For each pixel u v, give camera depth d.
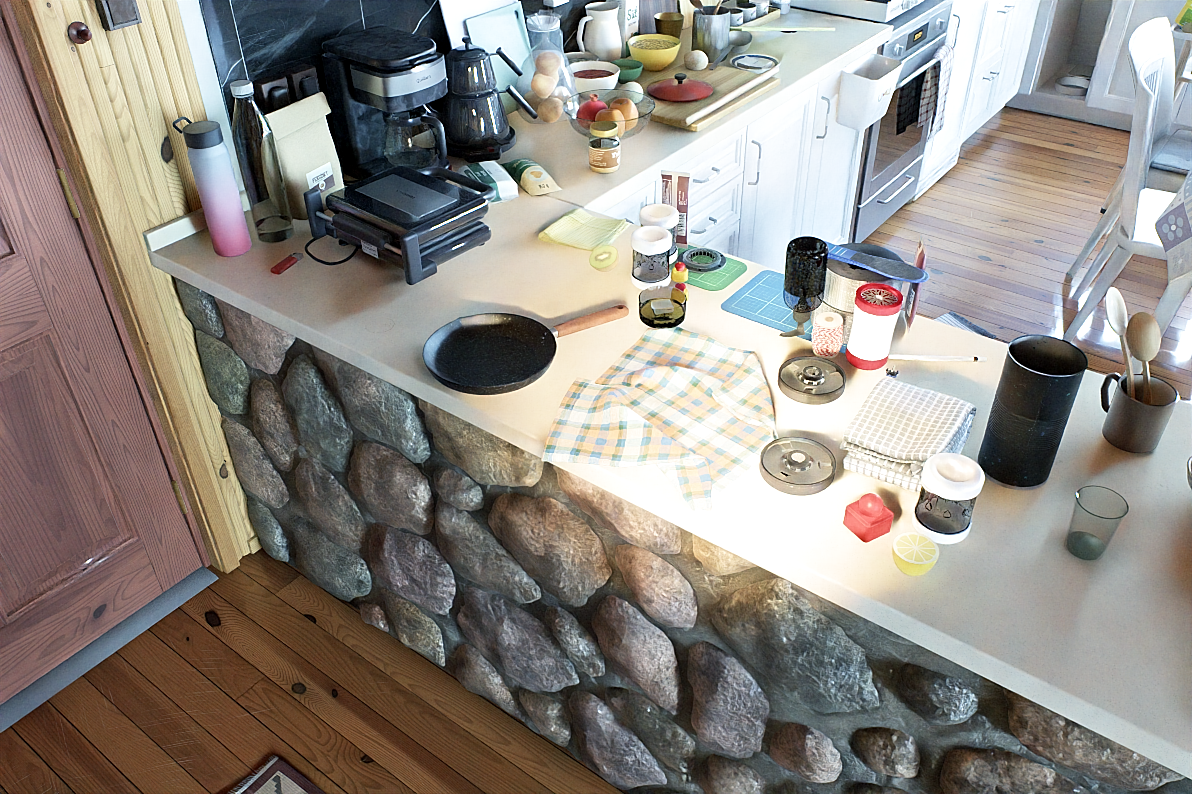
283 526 2.414
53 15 1.698
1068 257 3.771
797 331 1.708
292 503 2.311
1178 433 1.479
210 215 1.928
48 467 2.070
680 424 1.511
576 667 1.862
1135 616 1.195
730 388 1.571
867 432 1.398
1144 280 3.621
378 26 2.207
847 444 1.406
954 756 1.328
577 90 2.654
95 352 2.061
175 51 1.924
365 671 2.246
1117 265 3.000
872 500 1.290
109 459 2.180
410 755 2.068
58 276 1.939
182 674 2.247
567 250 1.984
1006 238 3.905
